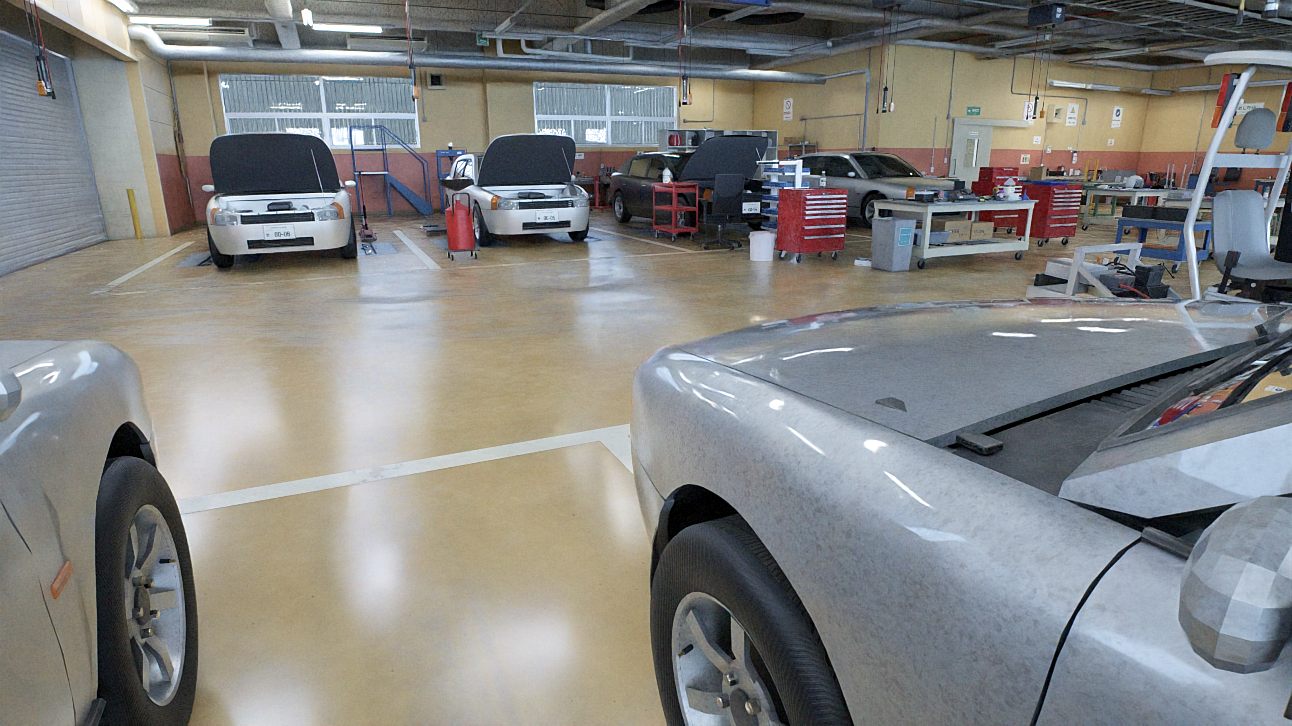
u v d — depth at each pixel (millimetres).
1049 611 538
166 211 12477
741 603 973
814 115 17989
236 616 1827
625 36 14507
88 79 11396
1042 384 882
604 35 14308
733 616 1030
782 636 892
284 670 1629
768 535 893
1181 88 17508
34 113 9713
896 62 15636
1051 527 575
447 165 17375
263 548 2160
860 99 16365
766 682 1130
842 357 1138
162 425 3205
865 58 16032
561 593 1929
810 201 7867
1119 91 19039
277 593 1929
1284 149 16819
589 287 6680
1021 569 570
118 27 10667
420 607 1869
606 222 13971
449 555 2121
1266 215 3402
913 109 16182
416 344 4628
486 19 13403
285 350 4513
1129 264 3979
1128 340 1058
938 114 16534
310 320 5391
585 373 3952
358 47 14217
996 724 569
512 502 2453
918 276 7158
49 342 1443
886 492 720
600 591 1936
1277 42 16531
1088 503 580
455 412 3350
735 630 1046
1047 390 859
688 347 1489
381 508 2414
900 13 12561
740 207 9333
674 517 1355
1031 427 805
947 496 662
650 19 14739
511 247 9960
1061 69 17871
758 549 999
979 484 653
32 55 9898
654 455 1313
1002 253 8915
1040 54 17065
